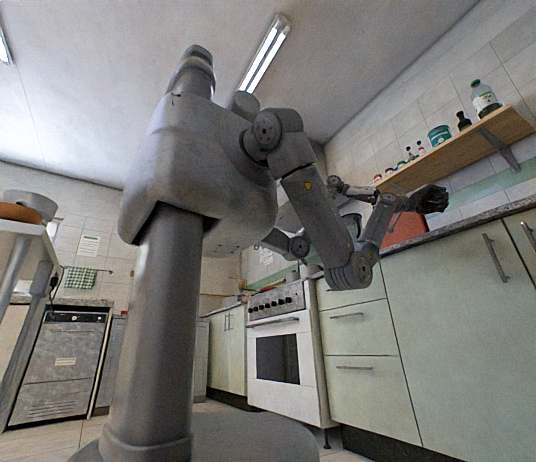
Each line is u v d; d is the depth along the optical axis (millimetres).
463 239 963
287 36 1782
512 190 1328
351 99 2237
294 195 740
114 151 2753
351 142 2378
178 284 541
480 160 1468
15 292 2427
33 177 2952
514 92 1406
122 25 1714
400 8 1666
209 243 755
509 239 856
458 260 965
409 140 1865
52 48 1843
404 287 1119
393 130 1998
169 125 647
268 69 1984
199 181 582
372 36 1799
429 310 1018
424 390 986
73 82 2060
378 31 1773
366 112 2285
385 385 1114
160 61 1917
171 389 467
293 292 1681
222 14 1662
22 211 899
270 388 1703
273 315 1829
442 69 1768
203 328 2795
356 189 1312
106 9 1640
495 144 1360
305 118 2412
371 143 2162
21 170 2920
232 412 795
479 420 845
